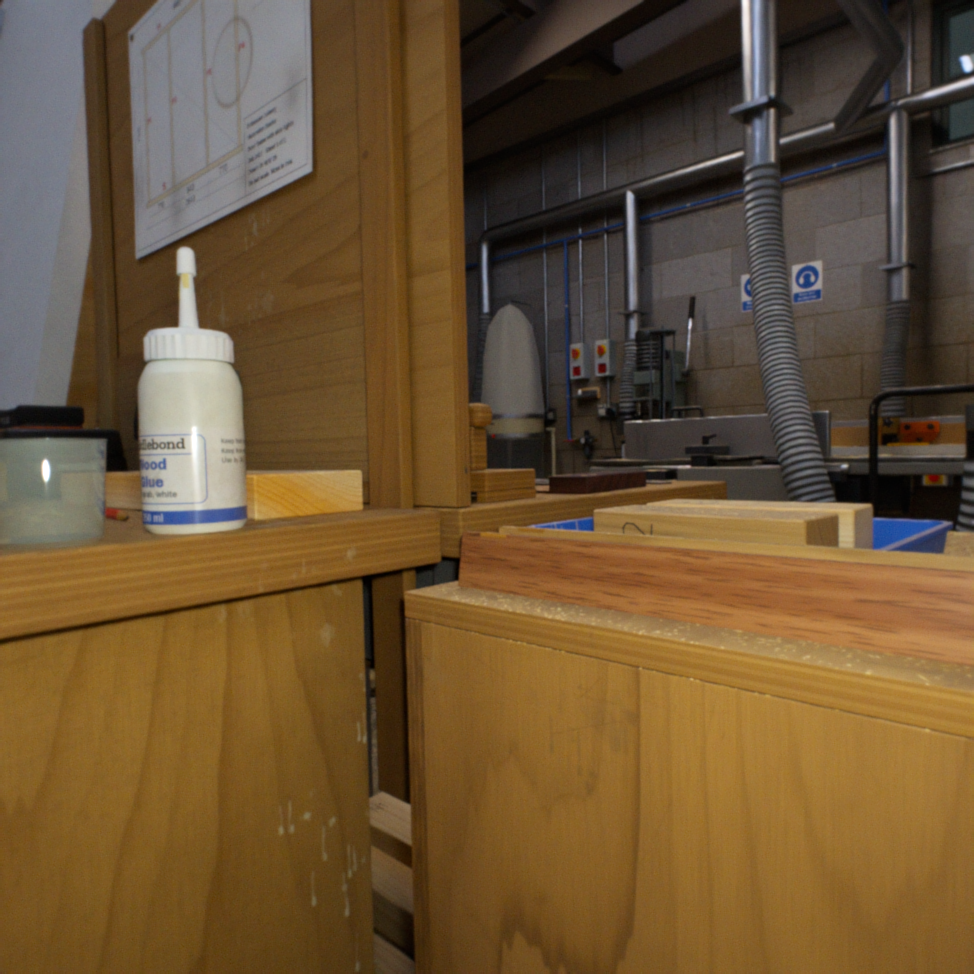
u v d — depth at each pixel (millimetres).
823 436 1885
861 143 3572
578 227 4752
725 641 345
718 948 343
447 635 462
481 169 5318
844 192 3636
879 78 3159
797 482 1695
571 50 3744
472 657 448
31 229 1219
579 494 711
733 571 371
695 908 350
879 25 2814
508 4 3765
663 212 4266
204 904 464
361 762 555
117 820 425
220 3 778
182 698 452
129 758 429
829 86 3661
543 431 4764
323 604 528
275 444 736
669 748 356
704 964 348
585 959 398
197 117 824
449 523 572
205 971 465
